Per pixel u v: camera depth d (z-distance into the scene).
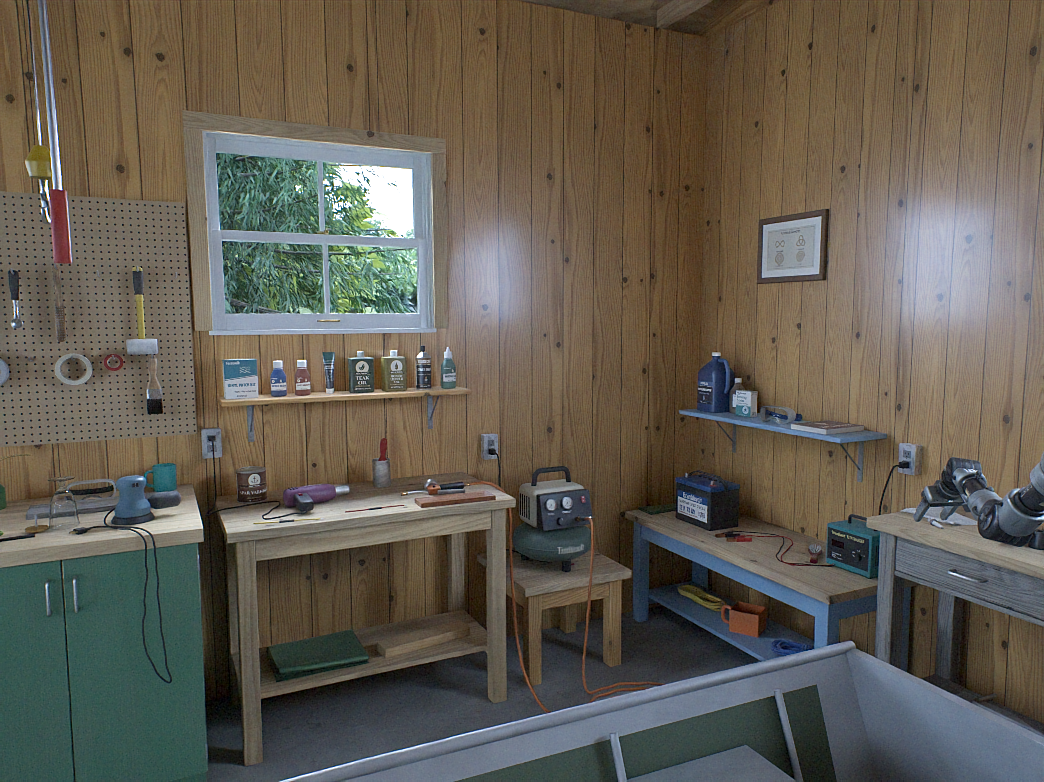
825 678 1.430
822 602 2.776
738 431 3.813
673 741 1.280
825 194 3.256
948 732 1.282
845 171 3.158
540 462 3.680
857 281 3.131
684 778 1.225
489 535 3.010
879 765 1.410
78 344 2.763
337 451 3.239
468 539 3.550
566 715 1.218
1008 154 2.571
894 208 2.962
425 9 3.225
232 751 2.745
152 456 2.928
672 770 1.246
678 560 4.114
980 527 1.836
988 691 2.730
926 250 2.851
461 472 3.478
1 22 2.602
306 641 3.069
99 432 2.819
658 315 3.902
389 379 3.174
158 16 2.800
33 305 2.693
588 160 3.636
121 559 2.299
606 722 1.246
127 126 2.789
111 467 2.871
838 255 3.210
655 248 3.854
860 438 2.973
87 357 2.779
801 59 3.339
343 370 3.217
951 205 2.756
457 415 3.465
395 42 3.183
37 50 2.652
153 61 2.806
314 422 3.185
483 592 3.611
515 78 3.433
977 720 1.236
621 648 3.563
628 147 3.727
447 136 3.319
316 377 3.170
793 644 3.199
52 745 2.269
